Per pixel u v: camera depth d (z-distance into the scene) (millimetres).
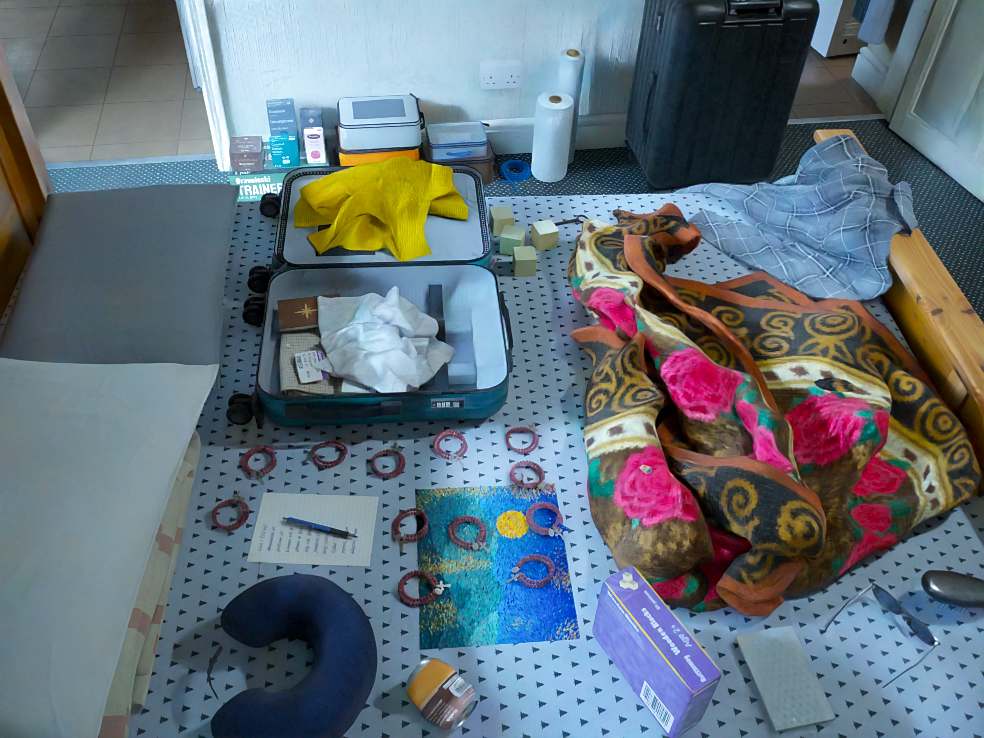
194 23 2862
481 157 3167
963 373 1795
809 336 1932
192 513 1633
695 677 1278
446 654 1461
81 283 1934
